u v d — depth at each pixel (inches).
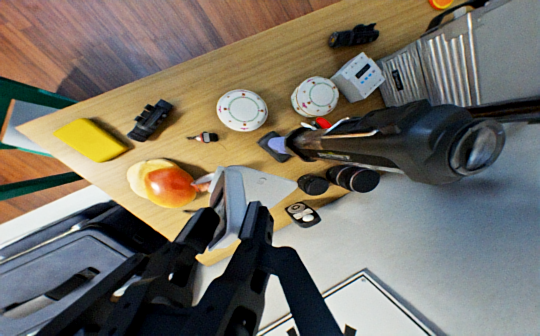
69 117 11.87
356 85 14.42
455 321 7.76
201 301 2.41
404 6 15.40
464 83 11.87
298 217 15.78
